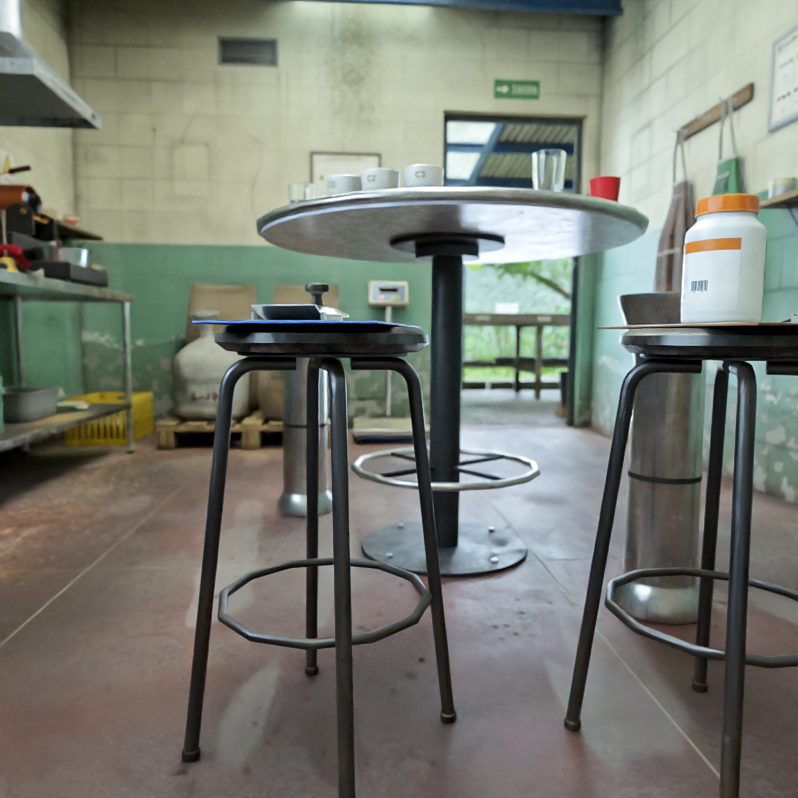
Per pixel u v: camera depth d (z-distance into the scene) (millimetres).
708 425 2950
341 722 773
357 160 4118
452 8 4074
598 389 4266
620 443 926
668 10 3317
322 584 1575
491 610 1430
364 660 1204
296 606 1445
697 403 1347
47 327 3660
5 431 2321
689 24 3111
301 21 4017
